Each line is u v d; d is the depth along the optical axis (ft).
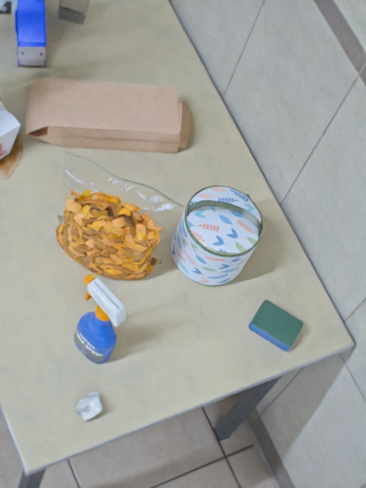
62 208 6.592
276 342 6.420
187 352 6.301
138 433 8.543
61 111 6.646
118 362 6.163
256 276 6.681
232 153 7.122
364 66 5.686
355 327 6.624
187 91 7.297
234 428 8.440
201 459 8.560
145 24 7.510
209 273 6.359
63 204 6.608
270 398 8.208
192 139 7.100
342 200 6.314
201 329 6.400
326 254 6.693
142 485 8.336
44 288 6.288
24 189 6.596
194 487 8.429
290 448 8.133
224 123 7.234
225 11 6.995
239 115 7.257
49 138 6.716
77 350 6.140
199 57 7.578
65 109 6.661
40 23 6.999
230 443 8.689
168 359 6.249
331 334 6.600
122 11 7.520
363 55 5.664
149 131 6.735
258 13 6.591
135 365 6.179
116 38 7.382
